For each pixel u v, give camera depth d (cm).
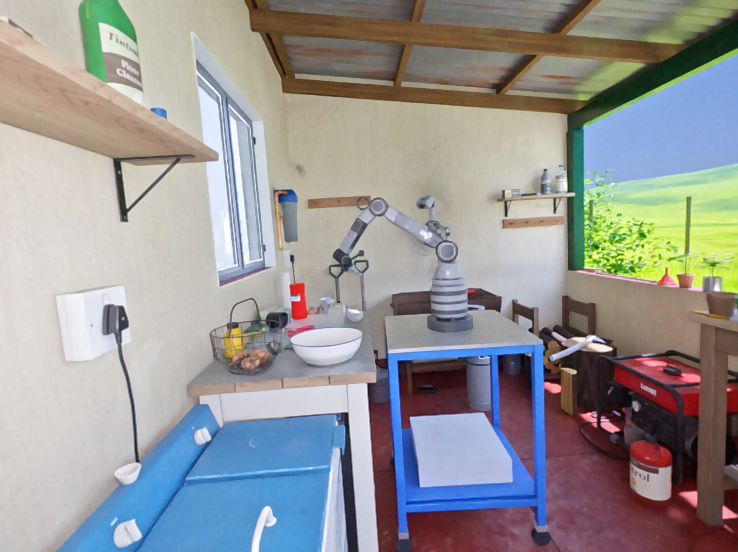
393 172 325.9
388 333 165.0
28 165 61.1
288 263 262.0
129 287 85.6
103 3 63.9
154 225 98.2
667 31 226.4
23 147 60.4
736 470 154.6
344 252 170.9
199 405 103.9
